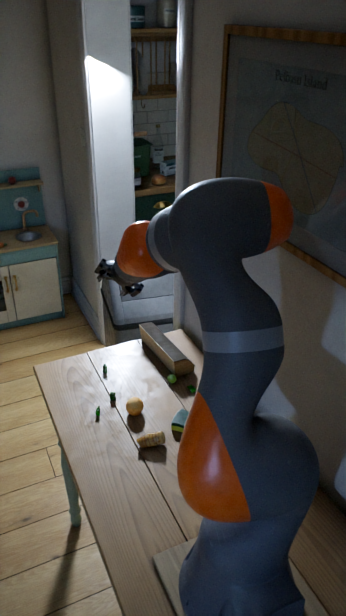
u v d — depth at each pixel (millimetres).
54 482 2235
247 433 795
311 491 829
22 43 2847
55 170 3256
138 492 1260
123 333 2218
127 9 2297
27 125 3059
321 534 1166
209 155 1486
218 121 1402
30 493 2184
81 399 1553
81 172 2839
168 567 1081
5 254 3021
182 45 1456
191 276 802
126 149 2601
